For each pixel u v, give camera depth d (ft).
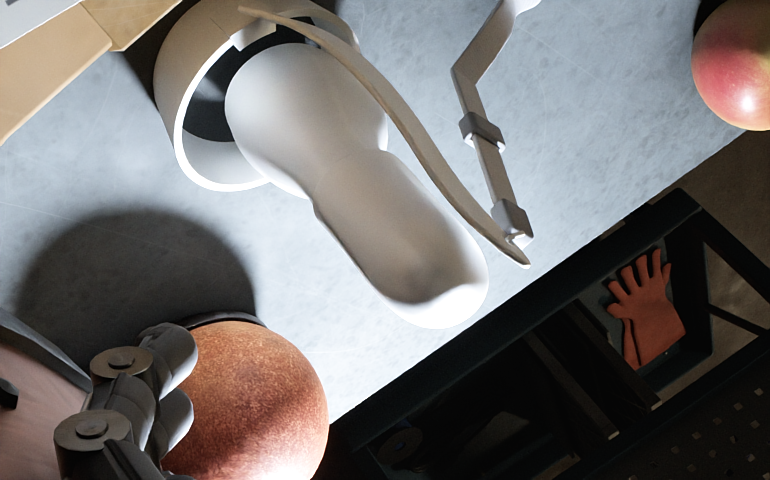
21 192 1.262
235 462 1.402
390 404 5.785
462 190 1.021
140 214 1.358
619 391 5.851
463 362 5.669
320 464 6.861
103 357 0.634
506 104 1.452
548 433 6.862
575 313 5.740
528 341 5.821
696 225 5.348
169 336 0.651
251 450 1.398
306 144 1.109
